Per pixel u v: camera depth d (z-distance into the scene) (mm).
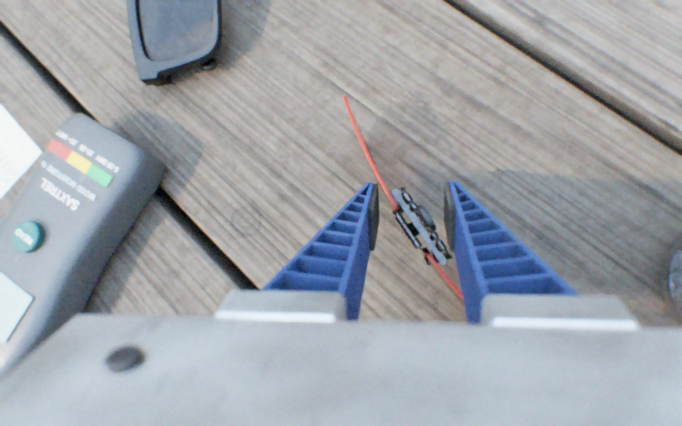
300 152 241
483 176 219
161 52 251
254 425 63
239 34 264
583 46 220
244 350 79
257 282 232
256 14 264
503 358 73
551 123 217
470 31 234
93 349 82
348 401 66
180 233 247
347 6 252
